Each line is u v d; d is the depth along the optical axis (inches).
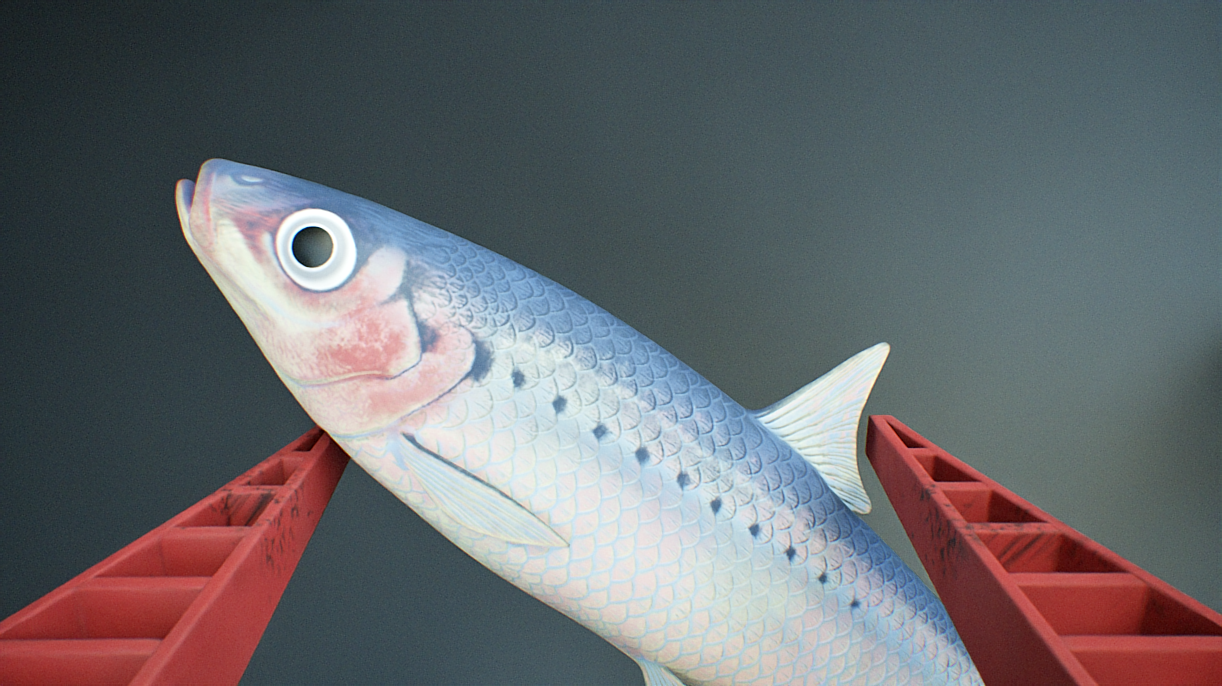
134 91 23.45
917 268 17.92
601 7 22.02
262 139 22.08
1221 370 16.18
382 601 16.96
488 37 22.23
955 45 19.90
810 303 17.99
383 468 5.96
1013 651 4.47
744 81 20.44
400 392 5.77
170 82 23.37
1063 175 18.22
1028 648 4.31
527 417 5.92
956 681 7.05
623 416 6.11
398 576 17.10
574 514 6.02
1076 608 4.69
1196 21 19.15
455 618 16.61
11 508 19.06
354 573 17.27
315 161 21.53
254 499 5.74
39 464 19.38
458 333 5.80
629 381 6.18
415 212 20.45
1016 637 4.44
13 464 19.48
